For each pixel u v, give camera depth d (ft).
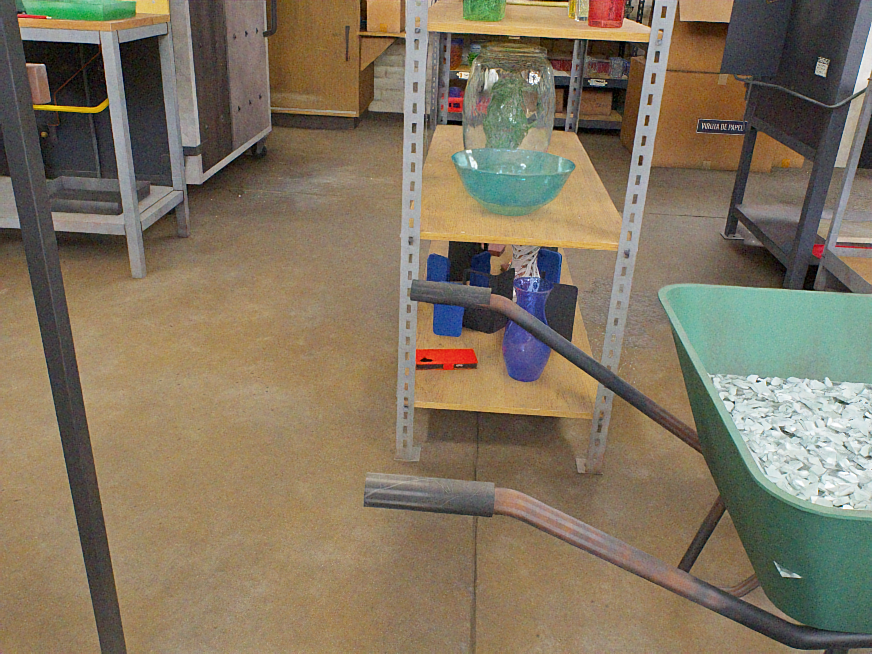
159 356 7.330
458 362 6.218
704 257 10.614
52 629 4.342
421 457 6.013
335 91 17.143
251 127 13.549
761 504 2.708
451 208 5.733
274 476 5.712
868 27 7.928
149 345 7.526
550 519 2.623
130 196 8.640
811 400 3.911
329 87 17.114
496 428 6.439
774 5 9.583
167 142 10.907
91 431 6.141
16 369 6.988
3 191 9.736
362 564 4.917
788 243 9.731
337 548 5.041
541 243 5.187
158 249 9.969
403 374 5.651
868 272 7.991
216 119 11.699
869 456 3.521
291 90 17.189
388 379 7.118
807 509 2.443
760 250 10.995
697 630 4.540
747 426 3.681
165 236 10.437
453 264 7.916
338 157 15.071
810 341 4.154
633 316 8.675
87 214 9.039
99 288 8.739
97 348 7.423
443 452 6.088
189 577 4.750
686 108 14.990
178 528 5.150
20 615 4.423
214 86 11.517
